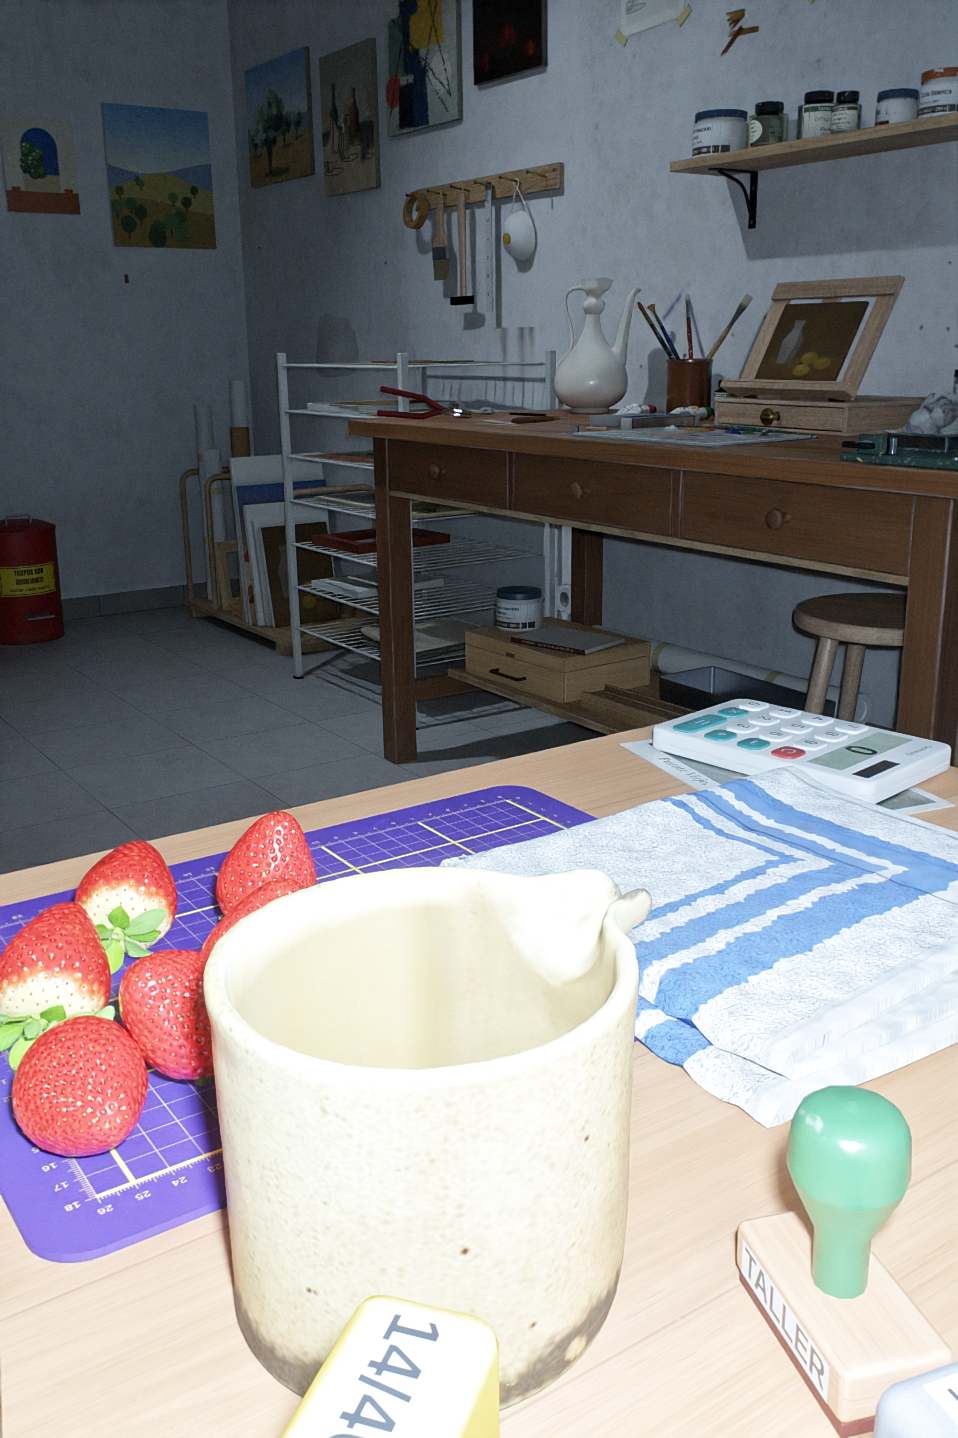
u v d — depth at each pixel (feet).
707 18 8.926
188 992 1.160
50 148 14.034
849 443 5.641
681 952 1.397
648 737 2.370
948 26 7.441
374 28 12.382
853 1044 1.257
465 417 9.477
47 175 14.078
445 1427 0.626
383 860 1.796
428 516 10.722
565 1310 0.887
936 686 5.693
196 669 12.962
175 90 14.710
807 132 8.010
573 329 10.671
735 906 1.512
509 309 11.349
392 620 9.650
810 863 1.642
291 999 1.042
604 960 0.981
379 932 1.085
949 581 5.574
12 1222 1.080
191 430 15.709
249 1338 0.935
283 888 1.310
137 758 10.196
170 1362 0.929
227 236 15.428
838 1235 0.886
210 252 15.354
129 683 12.459
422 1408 0.633
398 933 1.089
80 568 15.313
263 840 1.462
